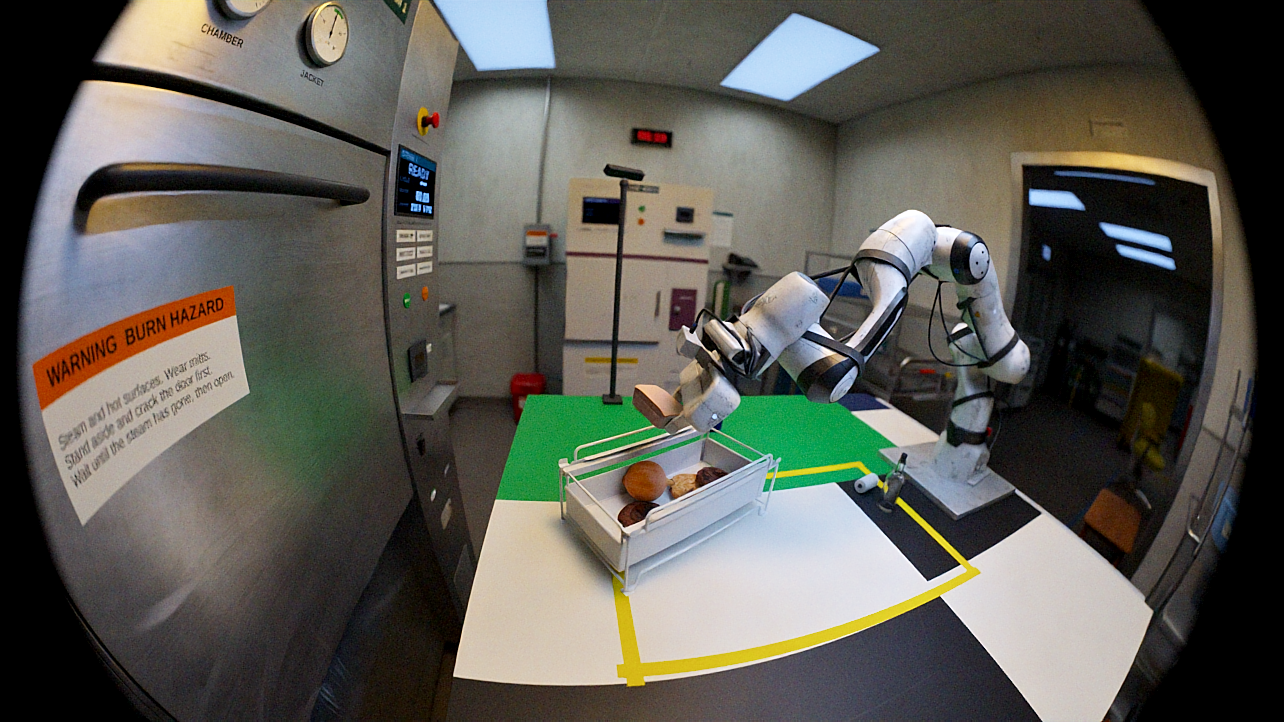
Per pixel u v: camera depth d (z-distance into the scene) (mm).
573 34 1782
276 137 280
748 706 317
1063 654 189
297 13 202
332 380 497
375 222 600
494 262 2817
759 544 615
